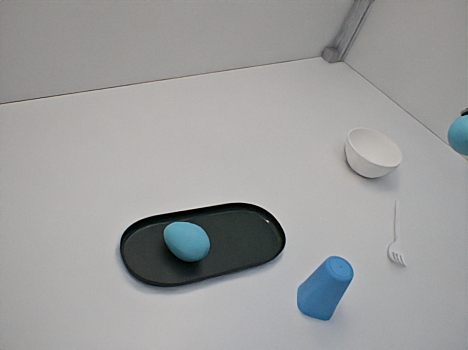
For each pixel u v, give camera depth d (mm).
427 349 837
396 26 1438
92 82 1025
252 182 999
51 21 869
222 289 783
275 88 1312
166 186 907
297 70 1434
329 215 1006
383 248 989
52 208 785
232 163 1021
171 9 1029
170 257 789
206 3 1082
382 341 817
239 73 1305
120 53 1021
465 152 698
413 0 1382
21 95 934
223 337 722
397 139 1337
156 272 760
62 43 914
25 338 625
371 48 1513
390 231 1036
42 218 765
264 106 1227
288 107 1263
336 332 798
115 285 723
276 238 902
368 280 909
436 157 1338
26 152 851
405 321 866
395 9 1427
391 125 1384
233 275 811
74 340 644
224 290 783
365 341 805
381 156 1189
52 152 872
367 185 1130
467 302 957
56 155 870
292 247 904
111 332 669
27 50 877
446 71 1367
